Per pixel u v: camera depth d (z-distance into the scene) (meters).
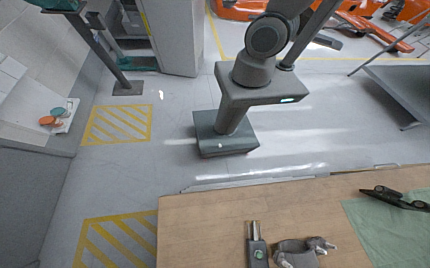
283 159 1.322
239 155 1.305
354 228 0.314
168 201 0.312
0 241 0.704
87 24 0.965
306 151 1.386
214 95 1.668
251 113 1.575
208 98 1.636
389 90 1.677
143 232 0.960
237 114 0.738
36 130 0.922
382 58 2.454
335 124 1.595
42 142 0.949
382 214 0.334
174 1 1.031
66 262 0.855
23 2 0.936
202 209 0.309
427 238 0.316
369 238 0.307
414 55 2.612
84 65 1.422
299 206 0.329
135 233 0.953
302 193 0.344
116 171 1.145
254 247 0.270
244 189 0.338
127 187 1.092
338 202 0.341
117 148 1.243
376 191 0.316
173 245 0.274
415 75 1.853
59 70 1.139
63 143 1.098
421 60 2.536
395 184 0.376
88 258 0.872
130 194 1.069
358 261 0.285
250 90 0.506
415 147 1.523
